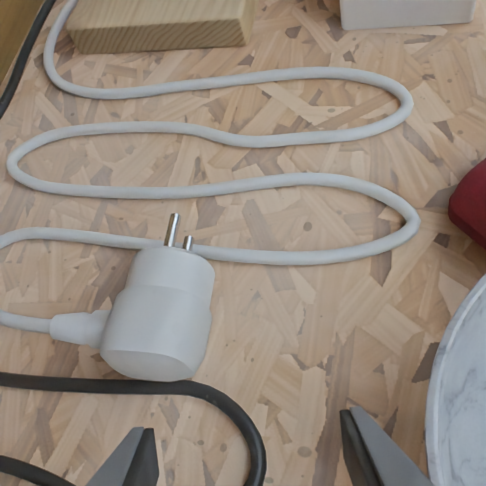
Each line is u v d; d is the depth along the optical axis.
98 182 0.287
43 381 0.230
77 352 0.240
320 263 0.232
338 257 0.229
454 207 0.218
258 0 0.327
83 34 0.325
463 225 0.220
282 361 0.218
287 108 0.284
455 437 0.157
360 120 0.269
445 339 0.143
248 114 0.287
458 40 0.281
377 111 0.270
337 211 0.246
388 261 0.229
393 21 0.292
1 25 0.363
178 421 0.215
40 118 0.322
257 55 0.308
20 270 0.269
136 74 0.323
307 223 0.247
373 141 0.261
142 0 0.321
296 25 0.314
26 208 0.289
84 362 0.236
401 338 0.212
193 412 0.215
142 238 0.257
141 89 0.307
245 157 0.273
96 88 0.316
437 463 0.129
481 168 0.207
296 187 0.258
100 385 0.223
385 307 0.219
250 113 0.287
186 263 0.212
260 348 0.222
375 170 0.253
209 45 0.316
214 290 0.240
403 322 0.215
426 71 0.276
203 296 0.214
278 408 0.209
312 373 0.213
